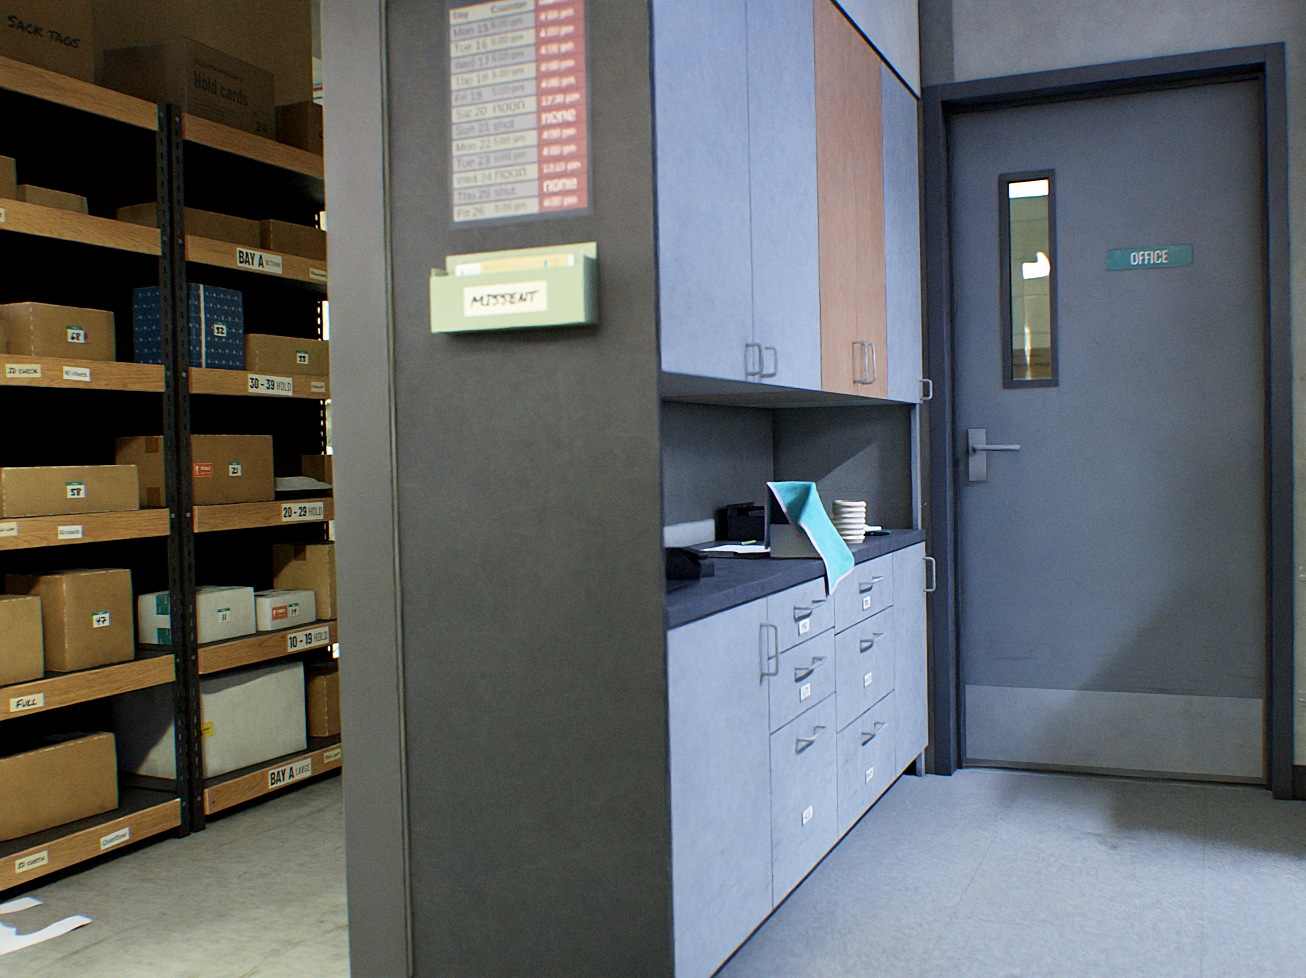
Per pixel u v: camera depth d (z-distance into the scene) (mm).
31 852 2976
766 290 2518
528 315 2042
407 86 2181
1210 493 3709
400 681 2228
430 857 2219
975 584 3988
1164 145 3723
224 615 3679
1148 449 3773
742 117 2399
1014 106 3875
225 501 3670
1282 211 3490
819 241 2864
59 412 3628
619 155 2029
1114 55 3659
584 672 2086
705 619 2200
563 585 2096
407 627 2220
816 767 2804
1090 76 3676
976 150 3938
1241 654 3691
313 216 4726
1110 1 3657
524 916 2148
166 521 3385
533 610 2120
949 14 3835
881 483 3977
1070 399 3856
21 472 3036
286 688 3914
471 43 2126
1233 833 3256
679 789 2086
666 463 3273
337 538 2260
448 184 2152
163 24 4084
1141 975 2399
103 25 3858
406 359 2201
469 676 2174
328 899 2932
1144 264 3756
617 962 2082
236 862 3216
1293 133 3482
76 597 3167
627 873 2069
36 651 3048
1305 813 3408
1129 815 3444
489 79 2115
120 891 3006
